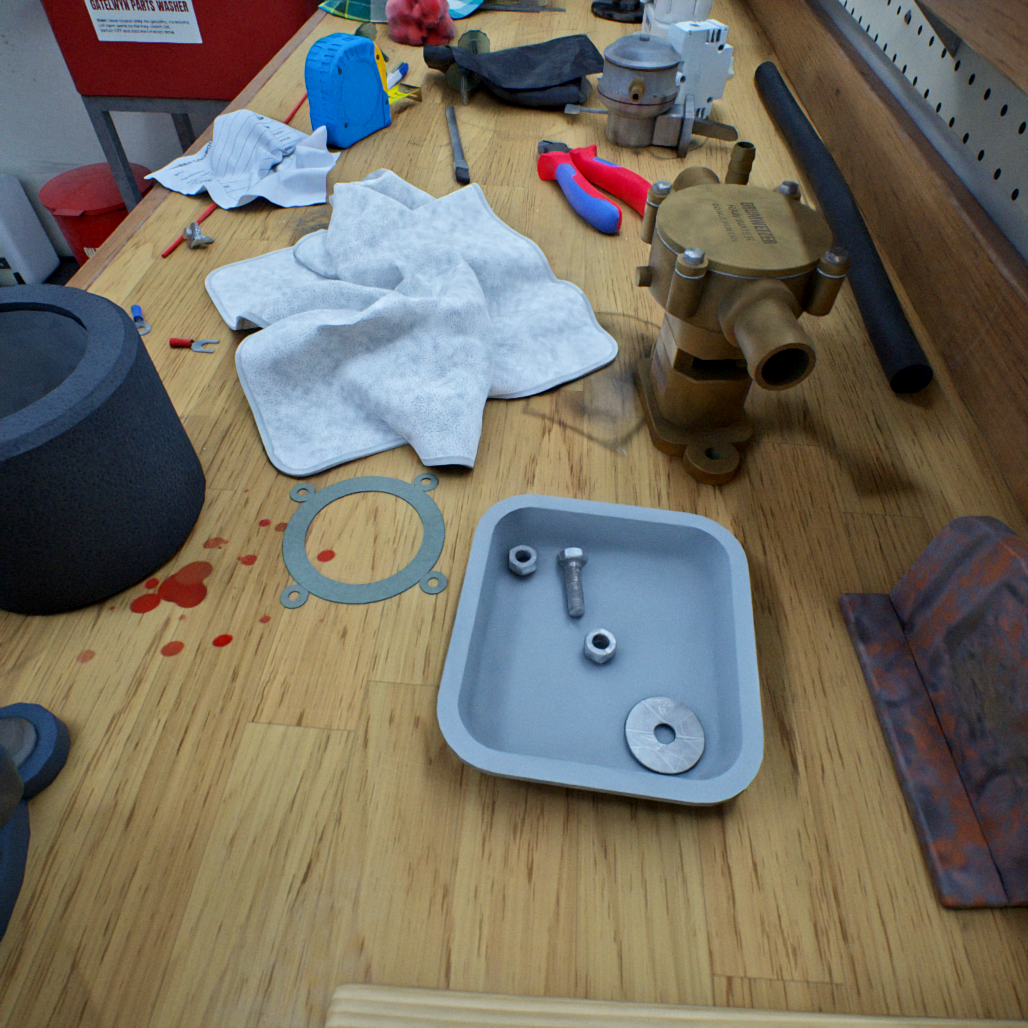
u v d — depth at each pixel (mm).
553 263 499
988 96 393
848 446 383
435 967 221
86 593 297
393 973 220
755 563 329
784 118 650
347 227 429
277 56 776
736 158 460
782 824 252
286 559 323
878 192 535
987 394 387
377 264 410
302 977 218
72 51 1248
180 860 239
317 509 343
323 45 569
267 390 381
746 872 242
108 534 284
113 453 269
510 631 300
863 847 248
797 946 227
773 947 227
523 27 866
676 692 283
